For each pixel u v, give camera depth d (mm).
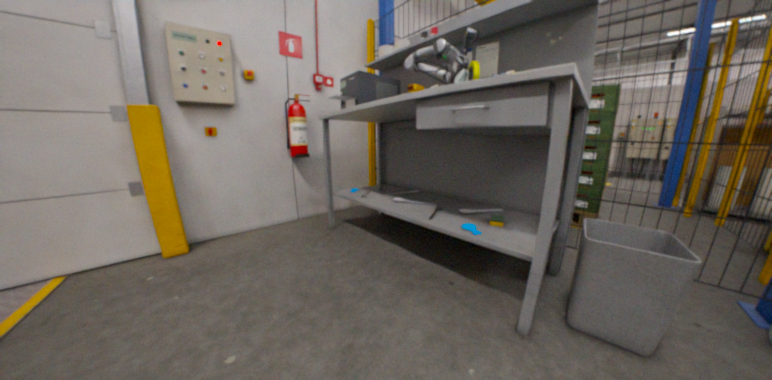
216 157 1517
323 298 981
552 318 828
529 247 811
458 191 1591
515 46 1138
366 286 1082
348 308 923
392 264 1295
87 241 1055
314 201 2149
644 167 4949
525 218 1144
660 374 567
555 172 618
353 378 615
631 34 7999
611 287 663
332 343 739
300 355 684
